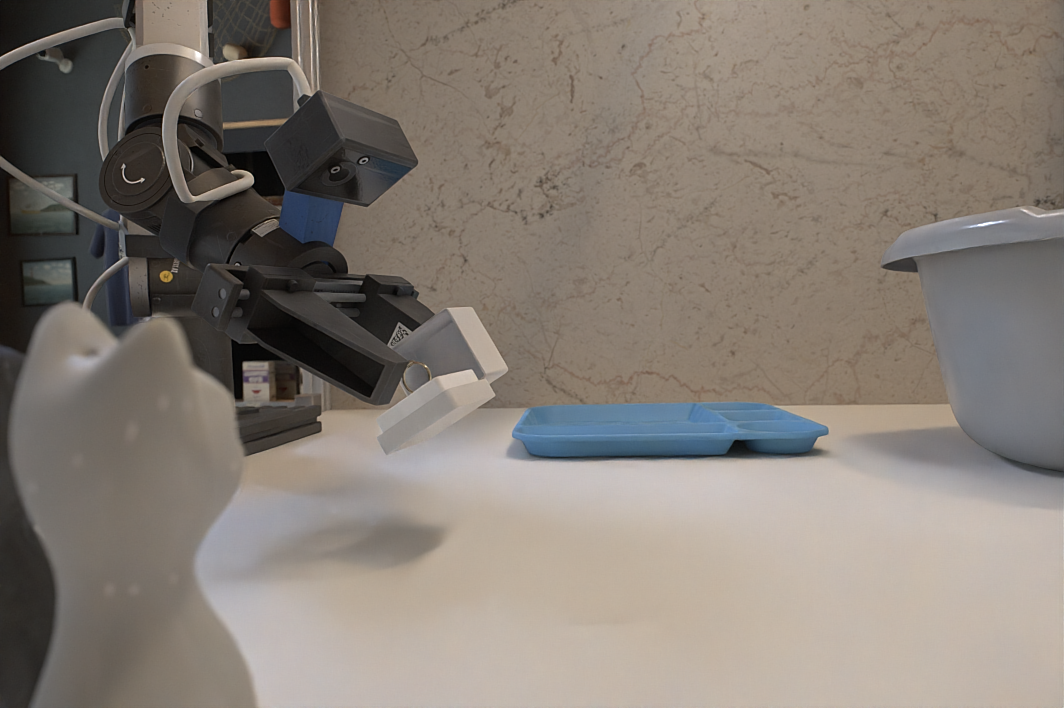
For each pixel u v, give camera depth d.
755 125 0.978
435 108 1.032
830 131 0.967
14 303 4.028
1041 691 0.209
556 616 0.272
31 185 0.586
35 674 0.158
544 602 0.287
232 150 3.431
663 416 0.832
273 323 0.371
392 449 0.344
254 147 3.416
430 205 1.038
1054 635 0.246
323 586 0.311
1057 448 0.478
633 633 0.255
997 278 0.485
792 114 0.972
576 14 1.003
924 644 0.241
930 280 0.558
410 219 1.042
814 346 0.978
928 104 0.950
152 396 0.101
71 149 3.951
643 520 0.407
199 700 0.115
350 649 0.248
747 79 0.978
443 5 1.026
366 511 0.442
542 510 0.435
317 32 1.041
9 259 4.024
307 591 0.305
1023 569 0.312
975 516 0.399
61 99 3.950
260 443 0.680
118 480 0.102
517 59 1.016
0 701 0.146
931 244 0.501
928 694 0.209
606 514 0.422
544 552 0.352
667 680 0.221
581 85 1.006
